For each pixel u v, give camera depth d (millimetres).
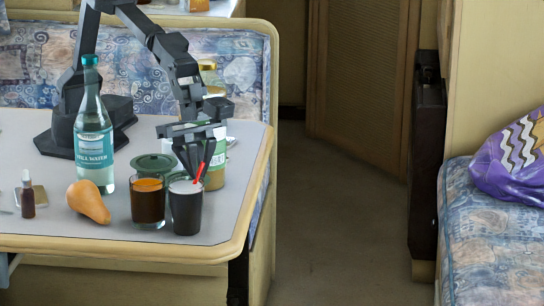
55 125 2577
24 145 2618
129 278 3005
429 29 3903
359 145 4342
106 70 3171
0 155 2561
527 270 2570
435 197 3352
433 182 3336
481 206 2861
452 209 2897
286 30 4619
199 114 2151
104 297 3035
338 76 4380
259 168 2502
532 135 2987
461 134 3242
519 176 2860
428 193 3350
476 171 2946
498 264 2592
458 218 2827
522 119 3111
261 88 3151
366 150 4306
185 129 2158
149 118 2787
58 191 2378
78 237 2179
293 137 4596
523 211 2834
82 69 2542
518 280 2525
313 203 4002
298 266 3563
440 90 3394
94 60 2269
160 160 2355
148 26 2253
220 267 2929
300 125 4724
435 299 3167
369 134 4289
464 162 3144
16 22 3253
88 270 3013
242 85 3142
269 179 3351
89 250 2159
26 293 3063
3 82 3229
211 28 3197
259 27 3192
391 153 4184
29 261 2999
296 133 4638
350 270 3539
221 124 2212
